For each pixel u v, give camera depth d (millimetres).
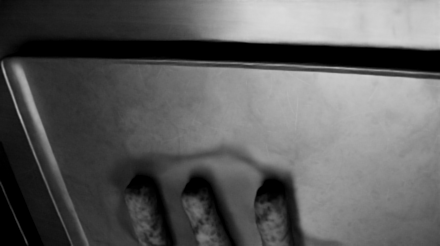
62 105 407
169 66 345
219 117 354
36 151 438
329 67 286
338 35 292
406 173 323
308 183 358
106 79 373
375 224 357
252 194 385
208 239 396
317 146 337
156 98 365
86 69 375
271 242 371
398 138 310
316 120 326
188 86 349
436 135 299
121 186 437
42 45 383
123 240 484
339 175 344
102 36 357
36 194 506
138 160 410
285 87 321
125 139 402
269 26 305
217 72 333
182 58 322
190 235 439
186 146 381
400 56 284
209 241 397
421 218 339
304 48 305
